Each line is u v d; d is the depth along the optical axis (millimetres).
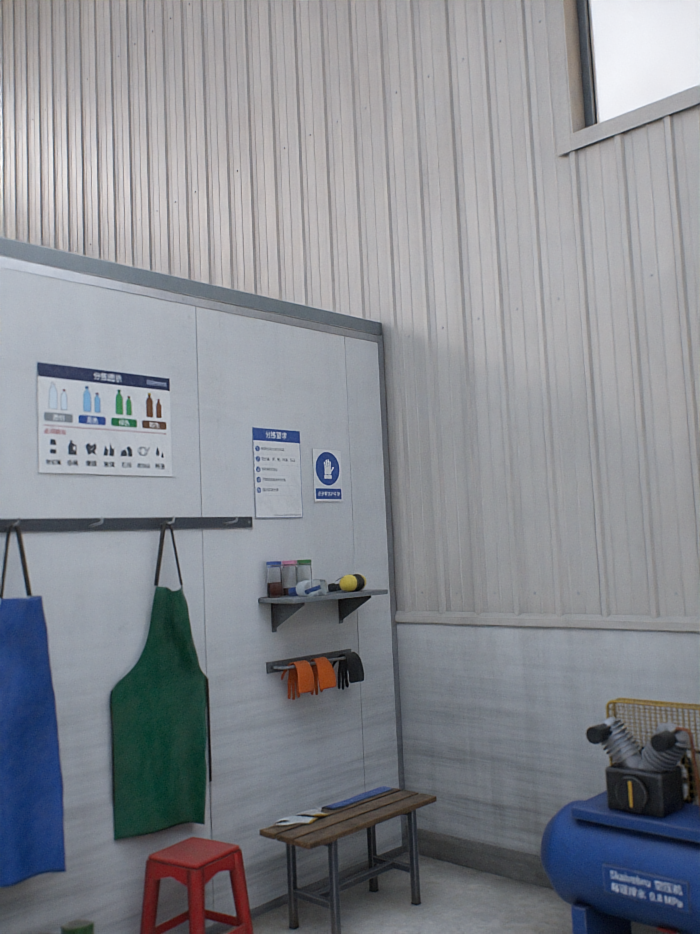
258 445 4157
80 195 7181
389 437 4844
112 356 3643
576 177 4107
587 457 4032
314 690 4272
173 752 3619
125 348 3691
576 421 4076
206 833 3751
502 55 4427
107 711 3474
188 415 3890
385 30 4971
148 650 3599
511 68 4388
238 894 3434
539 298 4215
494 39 4464
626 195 3940
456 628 4475
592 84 4228
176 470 3817
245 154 5771
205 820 3753
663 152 3838
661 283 3823
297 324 4421
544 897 3961
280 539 4208
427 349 4666
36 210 7679
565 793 4030
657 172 3853
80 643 3419
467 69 4572
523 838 4170
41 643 3129
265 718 4039
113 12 6938
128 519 3615
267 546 4145
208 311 4026
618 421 3933
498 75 4439
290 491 4276
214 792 3800
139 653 3601
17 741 3074
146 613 3643
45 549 3353
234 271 5805
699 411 3691
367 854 4424
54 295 3480
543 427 4193
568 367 4111
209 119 6044
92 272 3610
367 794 4134
